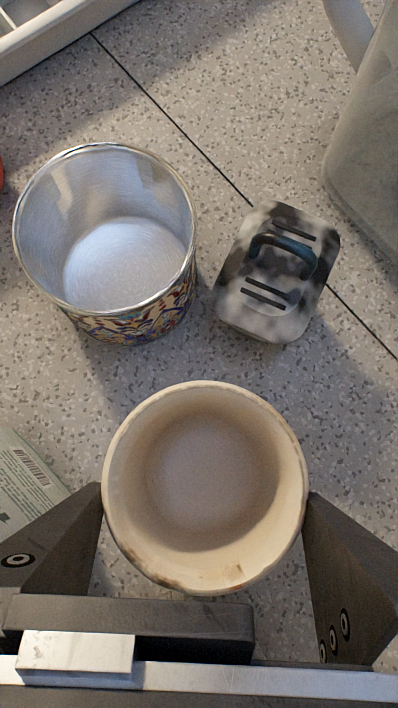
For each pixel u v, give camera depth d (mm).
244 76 333
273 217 242
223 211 312
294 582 267
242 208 313
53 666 92
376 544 144
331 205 313
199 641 97
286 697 93
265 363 292
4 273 303
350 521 164
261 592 266
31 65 327
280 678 95
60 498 251
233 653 101
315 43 338
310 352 293
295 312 233
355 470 279
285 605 264
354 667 114
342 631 140
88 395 288
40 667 91
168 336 295
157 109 328
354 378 290
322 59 335
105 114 326
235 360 292
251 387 289
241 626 98
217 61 335
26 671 92
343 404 287
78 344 294
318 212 312
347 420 285
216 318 297
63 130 324
